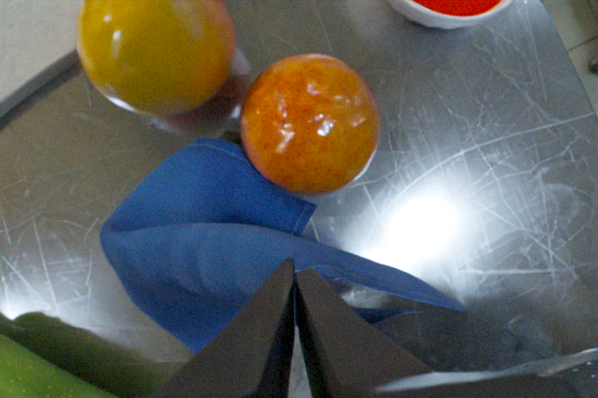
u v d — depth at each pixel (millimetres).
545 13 299
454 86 280
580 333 325
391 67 267
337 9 253
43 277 210
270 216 235
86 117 213
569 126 310
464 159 286
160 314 210
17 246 204
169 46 164
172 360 236
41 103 203
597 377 266
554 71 304
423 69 273
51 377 189
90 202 217
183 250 147
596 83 1317
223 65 192
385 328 276
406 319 280
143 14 154
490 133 291
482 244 294
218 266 138
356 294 269
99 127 216
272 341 79
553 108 305
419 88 273
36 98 202
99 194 218
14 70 185
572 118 310
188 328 222
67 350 216
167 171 212
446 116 280
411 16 241
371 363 76
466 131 285
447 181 283
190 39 169
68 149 211
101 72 162
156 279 168
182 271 150
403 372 74
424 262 282
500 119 292
